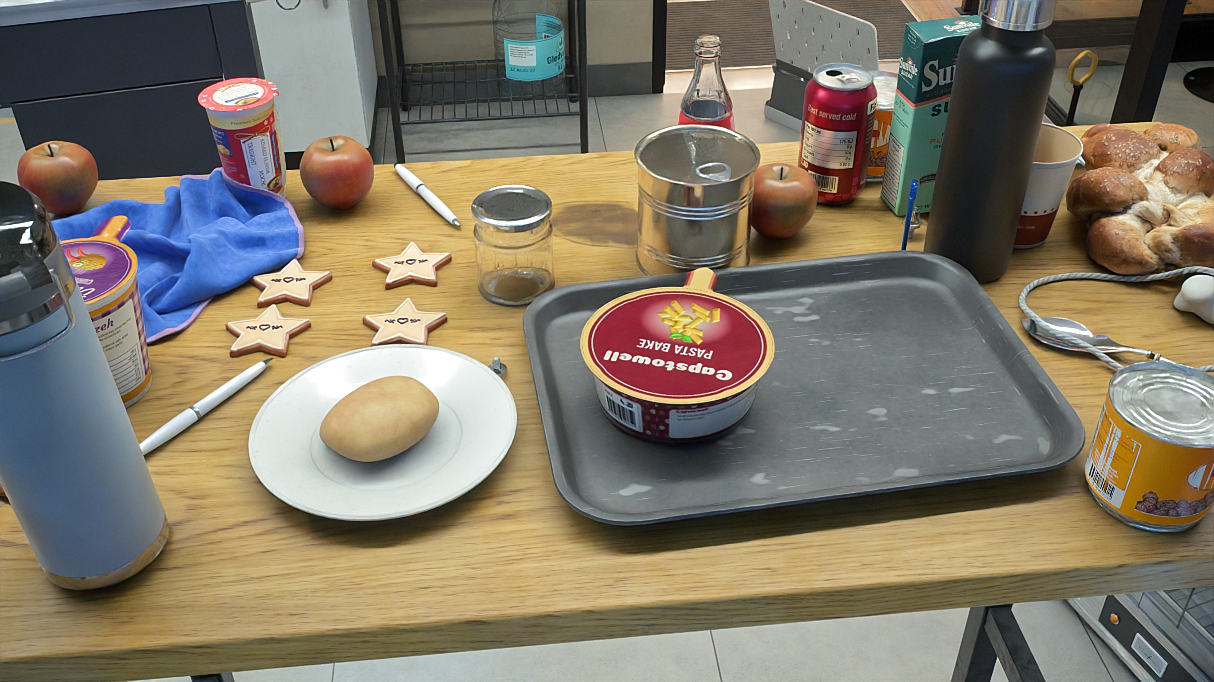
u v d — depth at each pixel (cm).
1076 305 99.9
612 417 86.6
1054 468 81.2
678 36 384.8
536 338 93.5
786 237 107.5
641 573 76.5
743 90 353.1
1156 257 101.5
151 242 104.2
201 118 192.8
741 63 367.6
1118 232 101.9
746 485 82.4
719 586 75.6
